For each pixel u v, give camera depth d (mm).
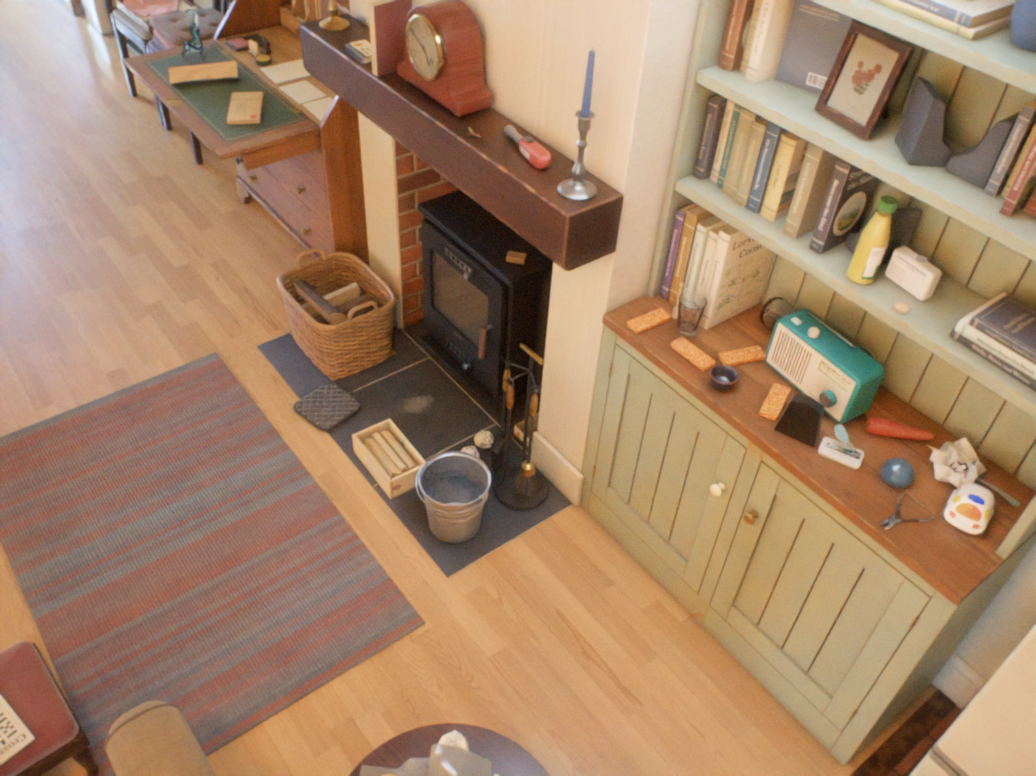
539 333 2944
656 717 2399
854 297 1897
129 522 2766
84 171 4252
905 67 1706
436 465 2763
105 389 3191
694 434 2289
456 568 2709
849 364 2035
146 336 3410
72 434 3019
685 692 2456
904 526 1895
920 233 1969
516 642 2542
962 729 1572
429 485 2772
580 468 2818
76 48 5247
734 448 2171
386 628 2547
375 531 2800
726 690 2467
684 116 2073
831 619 2144
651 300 2424
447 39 2239
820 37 1873
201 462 2960
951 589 1782
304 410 3145
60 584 2591
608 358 2450
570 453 2830
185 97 3232
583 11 1988
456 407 3213
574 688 2448
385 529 2808
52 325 3428
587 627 2590
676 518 2508
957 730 1583
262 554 2707
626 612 2634
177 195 4139
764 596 2323
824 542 2057
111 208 4033
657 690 2457
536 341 2959
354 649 2493
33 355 3300
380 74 2517
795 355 2144
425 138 2413
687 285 2343
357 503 2877
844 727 2259
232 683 2398
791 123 1849
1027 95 1670
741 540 2294
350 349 3213
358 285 3455
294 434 3081
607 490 2736
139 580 2616
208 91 3274
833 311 2253
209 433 3056
